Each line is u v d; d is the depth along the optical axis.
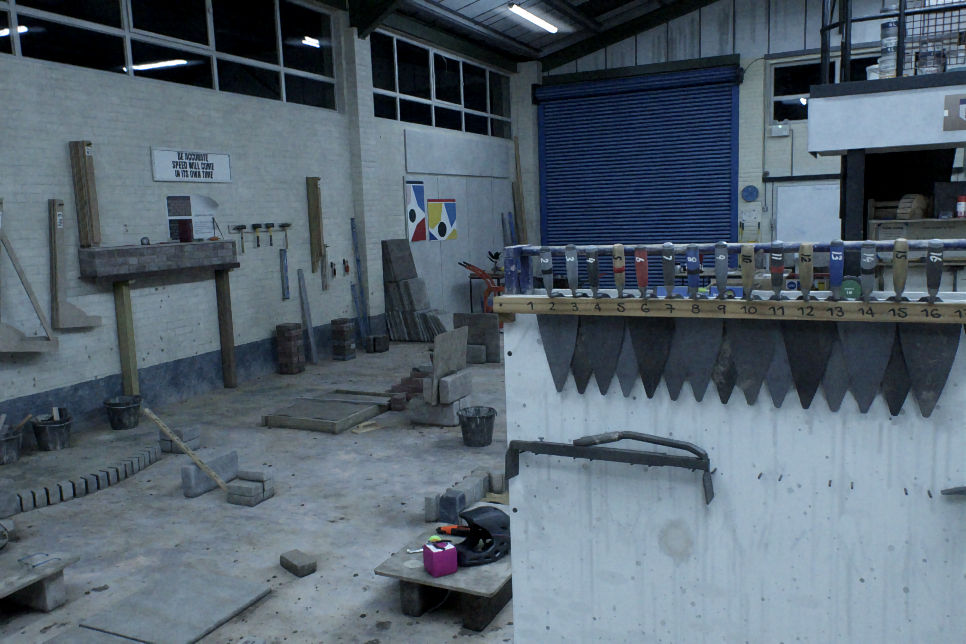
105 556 4.435
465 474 5.560
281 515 4.929
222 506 5.125
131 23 7.663
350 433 6.716
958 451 1.833
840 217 9.038
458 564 3.604
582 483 2.239
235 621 3.660
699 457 2.087
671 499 2.135
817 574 2.002
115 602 3.895
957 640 1.889
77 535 4.752
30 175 6.678
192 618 3.635
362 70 10.729
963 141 6.103
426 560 3.545
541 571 2.332
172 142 8.023
